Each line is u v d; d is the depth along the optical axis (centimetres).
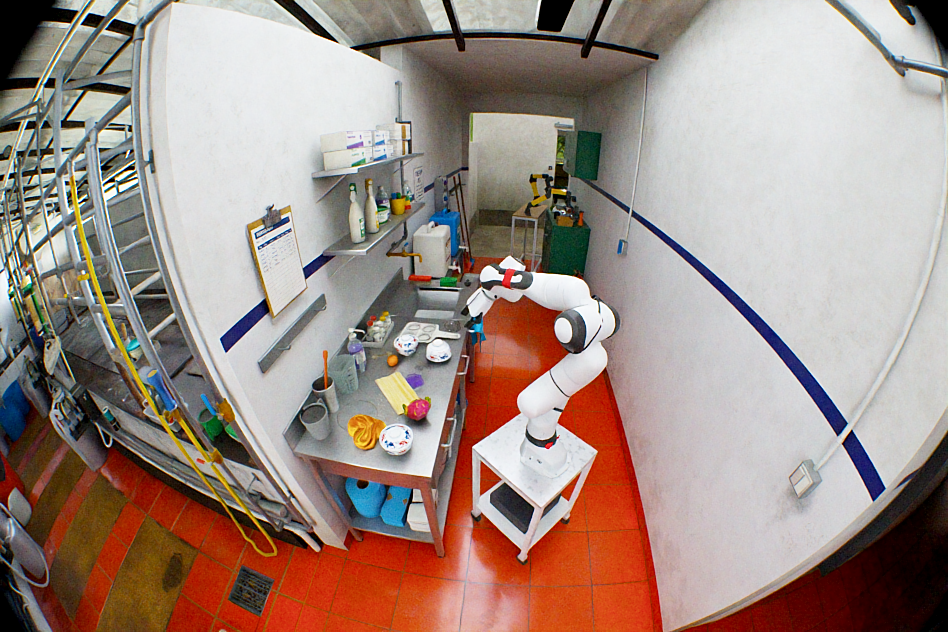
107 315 60.0
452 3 107.9
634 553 149.0
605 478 193.9
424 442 114.6
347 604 123.1
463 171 435.2
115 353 89.8
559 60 189.1
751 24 55.7
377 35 141.7
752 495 79.2
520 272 104.0
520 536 143.3
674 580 110.3
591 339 86.4
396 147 146.9
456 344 165.6
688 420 132.9
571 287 90.6
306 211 106.4
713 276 119.3
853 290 46.6
